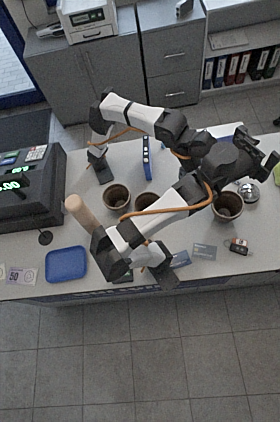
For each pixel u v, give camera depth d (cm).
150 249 72.9
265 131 218.6
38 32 189.1
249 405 141.0
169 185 105.5
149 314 170.3
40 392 160.6
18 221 98.2
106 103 69.5
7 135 269.7
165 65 203.2
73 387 158.8
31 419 155.1
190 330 162.1
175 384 150.8
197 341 158.7
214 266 88.5
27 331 178.4
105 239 54.3
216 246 91.2
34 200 90.1
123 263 53.7
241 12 207.3
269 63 219.6
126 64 199.8
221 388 146.3
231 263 88.0
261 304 161.7
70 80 208.4
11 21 208.8
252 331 156.1
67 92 218.6
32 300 137.4
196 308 167.1
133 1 198.2
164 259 76.7
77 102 229.1
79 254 98.3
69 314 178.8
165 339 162.2
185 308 168.2
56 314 180.3
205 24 184.9
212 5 177.4
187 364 154.3
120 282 89.7
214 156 49.9
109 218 103.4
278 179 112.9
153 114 64.8
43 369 166.1
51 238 103.6
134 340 164.9
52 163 106.1
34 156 103.2
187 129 66.7
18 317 183.7
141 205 98.4
